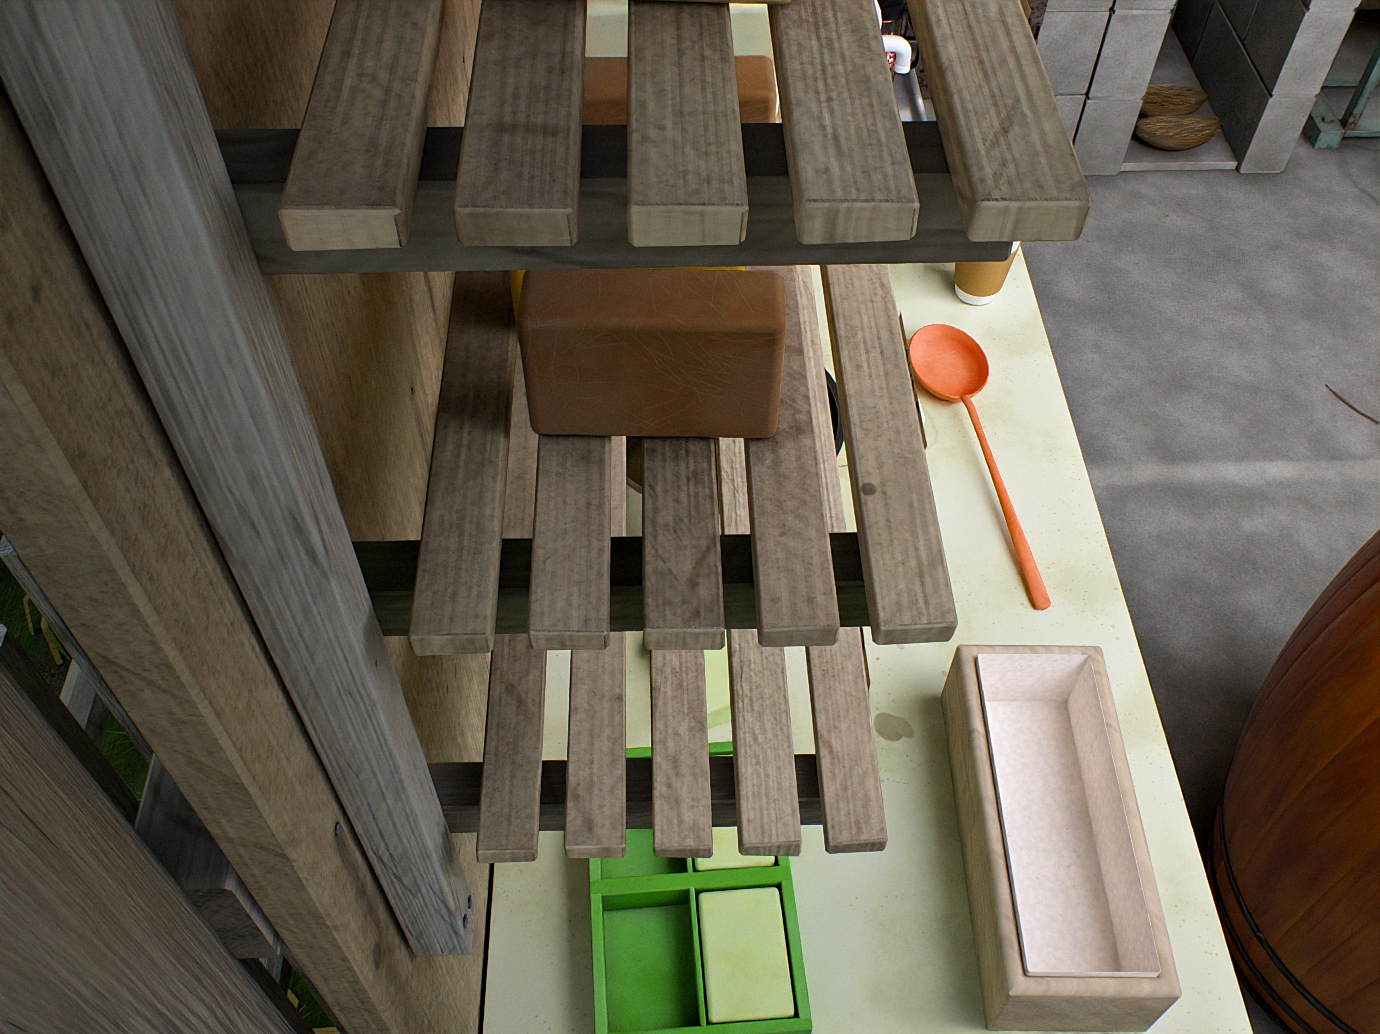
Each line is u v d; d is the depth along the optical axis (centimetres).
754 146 30.7
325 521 36.9
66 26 23.5
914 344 124.4
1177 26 319.3
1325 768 137.9
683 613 40.9
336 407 50.8
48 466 27.4
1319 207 280.2
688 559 42.2
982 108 29.5
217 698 36.6
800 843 53.9
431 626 40.5
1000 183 27.7
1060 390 122.6
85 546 29.7
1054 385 123.1
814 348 72.4
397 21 31.7
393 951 59.7
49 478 27.8
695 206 27.3
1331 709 136.9
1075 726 97.4
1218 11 295.9
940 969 87.9
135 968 39.7
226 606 37.5
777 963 84.8
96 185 26.3
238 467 33.5
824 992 86.9
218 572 36.9
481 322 49.3
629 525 103.4
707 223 27.5
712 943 85.6
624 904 89.3
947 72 30.4
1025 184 27.7
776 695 58.3
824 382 70.8
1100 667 94.0
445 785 56.9
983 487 115.0
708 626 40.6
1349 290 263.3
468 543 42.6
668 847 53.7
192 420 32.0
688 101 29.6
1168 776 97.1
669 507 43.6
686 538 42.8
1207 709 201.4
